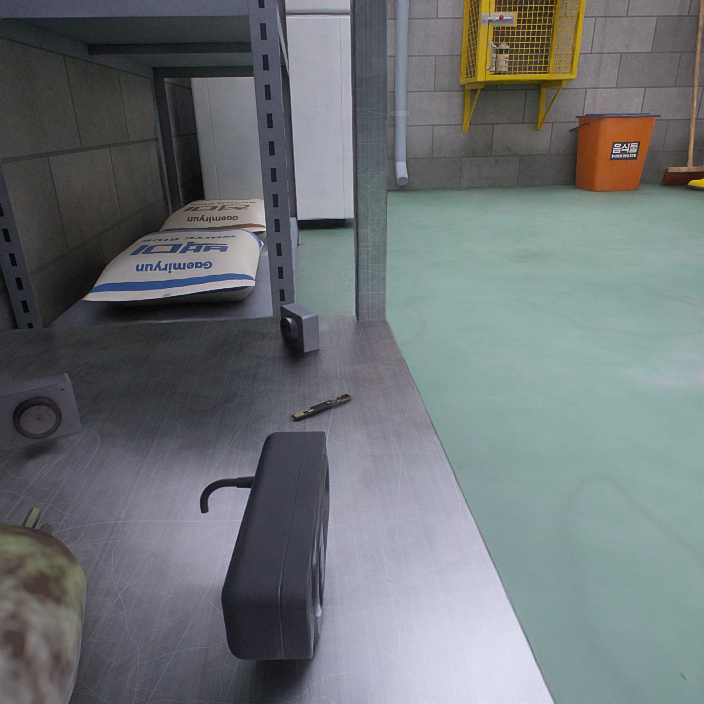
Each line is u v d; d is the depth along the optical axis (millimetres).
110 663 274
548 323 1313
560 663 501
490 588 313
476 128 3642
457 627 289
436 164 3709
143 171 1809
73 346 665
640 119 3309
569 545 638
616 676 489
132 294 1056
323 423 485
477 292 1554
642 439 841
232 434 472
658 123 3728
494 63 3350
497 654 274
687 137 3781
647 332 1247
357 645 281
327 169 2355
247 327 714
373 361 606
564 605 560
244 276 1080
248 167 2325
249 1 799
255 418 496
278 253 943
